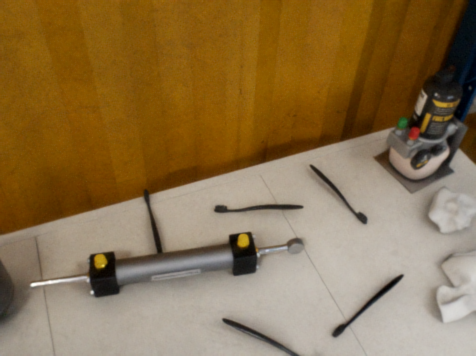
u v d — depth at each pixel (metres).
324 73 1.189
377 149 1.212
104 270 0.891
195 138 1.213
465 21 1.078
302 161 1.179
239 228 1.038
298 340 0.873
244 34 1.011
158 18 0.954
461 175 1.159
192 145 1.226
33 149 1.045
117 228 1.029
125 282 0.910
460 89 0.999
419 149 1.070
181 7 0.956
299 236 1.027
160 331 0.878
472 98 1.210
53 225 1.030
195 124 1.180
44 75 0.945
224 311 0.908
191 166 1.278
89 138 1.068
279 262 0.983
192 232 1.027
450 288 0.939
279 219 1.056
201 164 1.277
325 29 1.105
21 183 1.064
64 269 0.959
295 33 1.106
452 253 1.000
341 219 1.061
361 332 0.886
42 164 1.085
